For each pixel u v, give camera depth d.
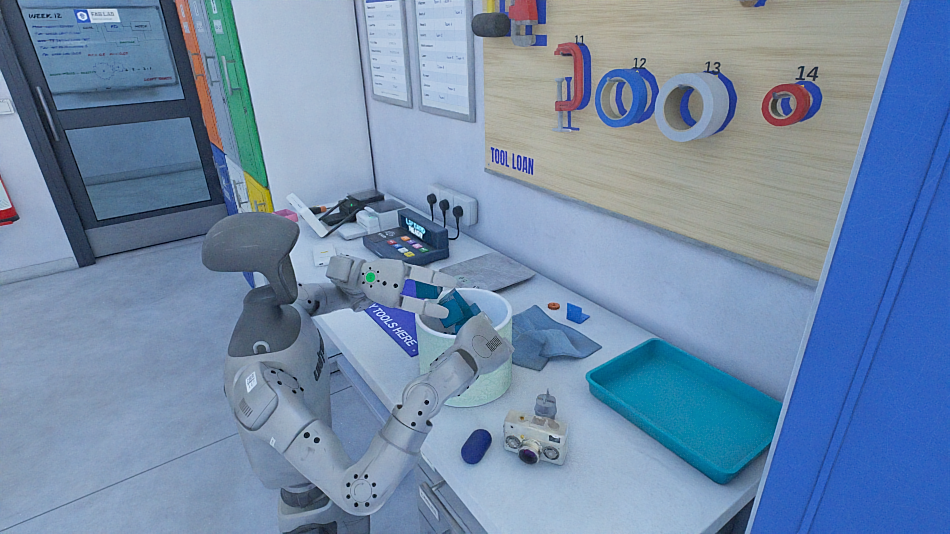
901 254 0.364
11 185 3.380
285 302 0.790
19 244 3.506
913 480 0.398
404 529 1.754
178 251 3.979
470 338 0.750
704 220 1.002
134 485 1.949
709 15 0.889
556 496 0.798
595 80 1.130
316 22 1.962
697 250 1.054
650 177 1.079
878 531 0.430
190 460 2.055
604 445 0.891
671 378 1.045
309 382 0.799
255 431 0.691
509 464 0.857
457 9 1.489
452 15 1.516
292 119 2.030
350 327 1.255
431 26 1.622
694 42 0.923
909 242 0.358
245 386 0.722
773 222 0.893
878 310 0.385
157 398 2.404
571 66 1.176
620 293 1.265
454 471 0.847
